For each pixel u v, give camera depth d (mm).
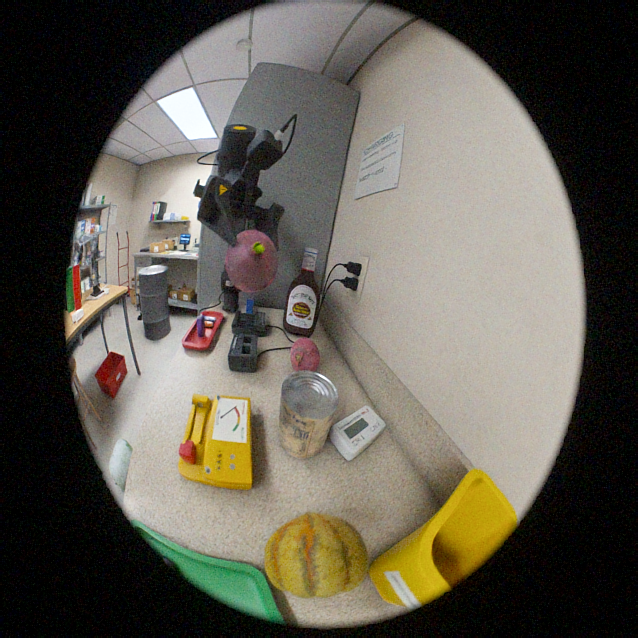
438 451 166
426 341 255
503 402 103
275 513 117
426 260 263
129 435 334
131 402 534
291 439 187
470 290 179
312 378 235
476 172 137
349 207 573
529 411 57
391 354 336
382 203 390
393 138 321
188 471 101
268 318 583
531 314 79
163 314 1363
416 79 173
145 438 92
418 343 272
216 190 144
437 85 125
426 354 251
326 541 61
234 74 430
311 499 145
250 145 167
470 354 171
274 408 267
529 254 77
